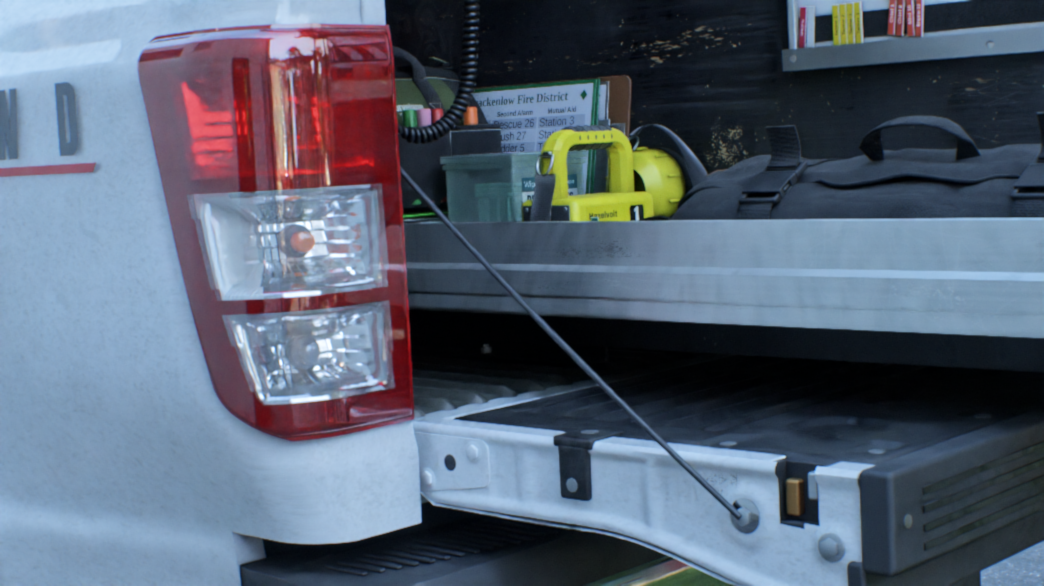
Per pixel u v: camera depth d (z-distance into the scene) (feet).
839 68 6.501
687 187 6.950
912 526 4.479
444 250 6.379
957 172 5.073
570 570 5.764
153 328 5.502
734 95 6.859
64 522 6.194
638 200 6.733
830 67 6.465
